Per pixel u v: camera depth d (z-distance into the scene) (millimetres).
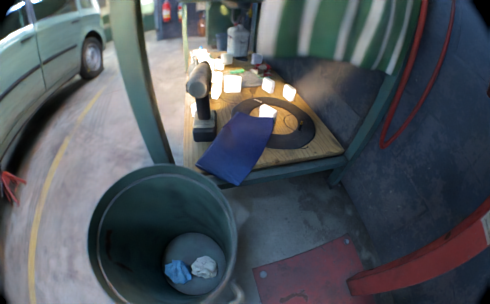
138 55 184
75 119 927
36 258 259
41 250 302
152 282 314
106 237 232
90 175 628
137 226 340
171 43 2468
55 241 369
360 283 354
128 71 195
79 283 306
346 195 673
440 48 159
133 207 316
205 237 526
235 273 459
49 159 643
